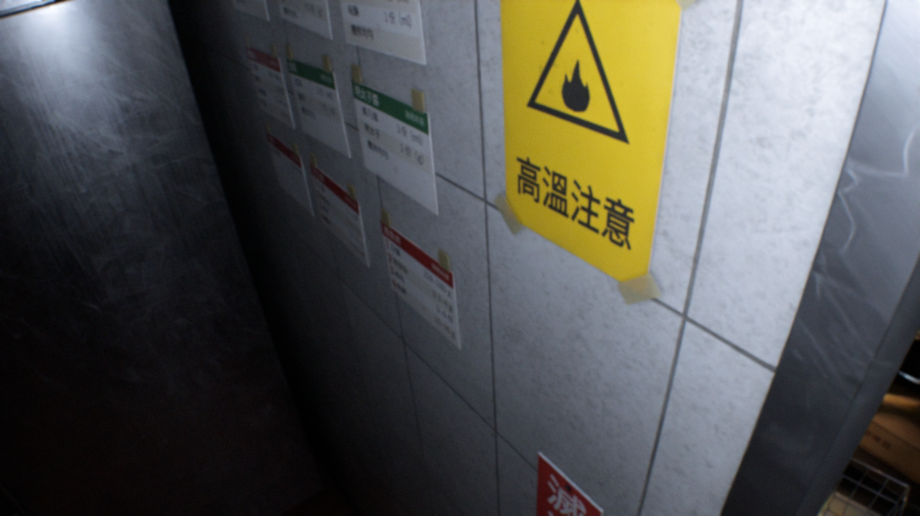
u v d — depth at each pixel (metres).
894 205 0.218
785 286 0.286
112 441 1.287
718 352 0.341
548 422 0.550
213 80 1.151
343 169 0.733
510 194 0.453
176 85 1.055
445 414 0.777
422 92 0.502
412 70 0.503
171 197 1.141
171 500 1.464
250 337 1.402
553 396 0.523
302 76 0.721
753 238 0.291
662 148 0.316
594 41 0.325
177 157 1.115
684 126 0.300
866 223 0.231
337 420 1.455
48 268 1.048
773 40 0.242
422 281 0.659
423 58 0.477
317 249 0.978
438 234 0.586
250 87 0.943
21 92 0.899
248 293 1.347
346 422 1.368
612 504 0.511
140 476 1.374
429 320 0.687
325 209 0.850
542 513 0.636
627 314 0.397
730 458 0.365
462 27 0.422
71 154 0.992
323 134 0.738
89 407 1.217
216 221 1.223
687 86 0.289
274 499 1.696
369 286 0.827
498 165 0.454
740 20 0.251
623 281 0.385
